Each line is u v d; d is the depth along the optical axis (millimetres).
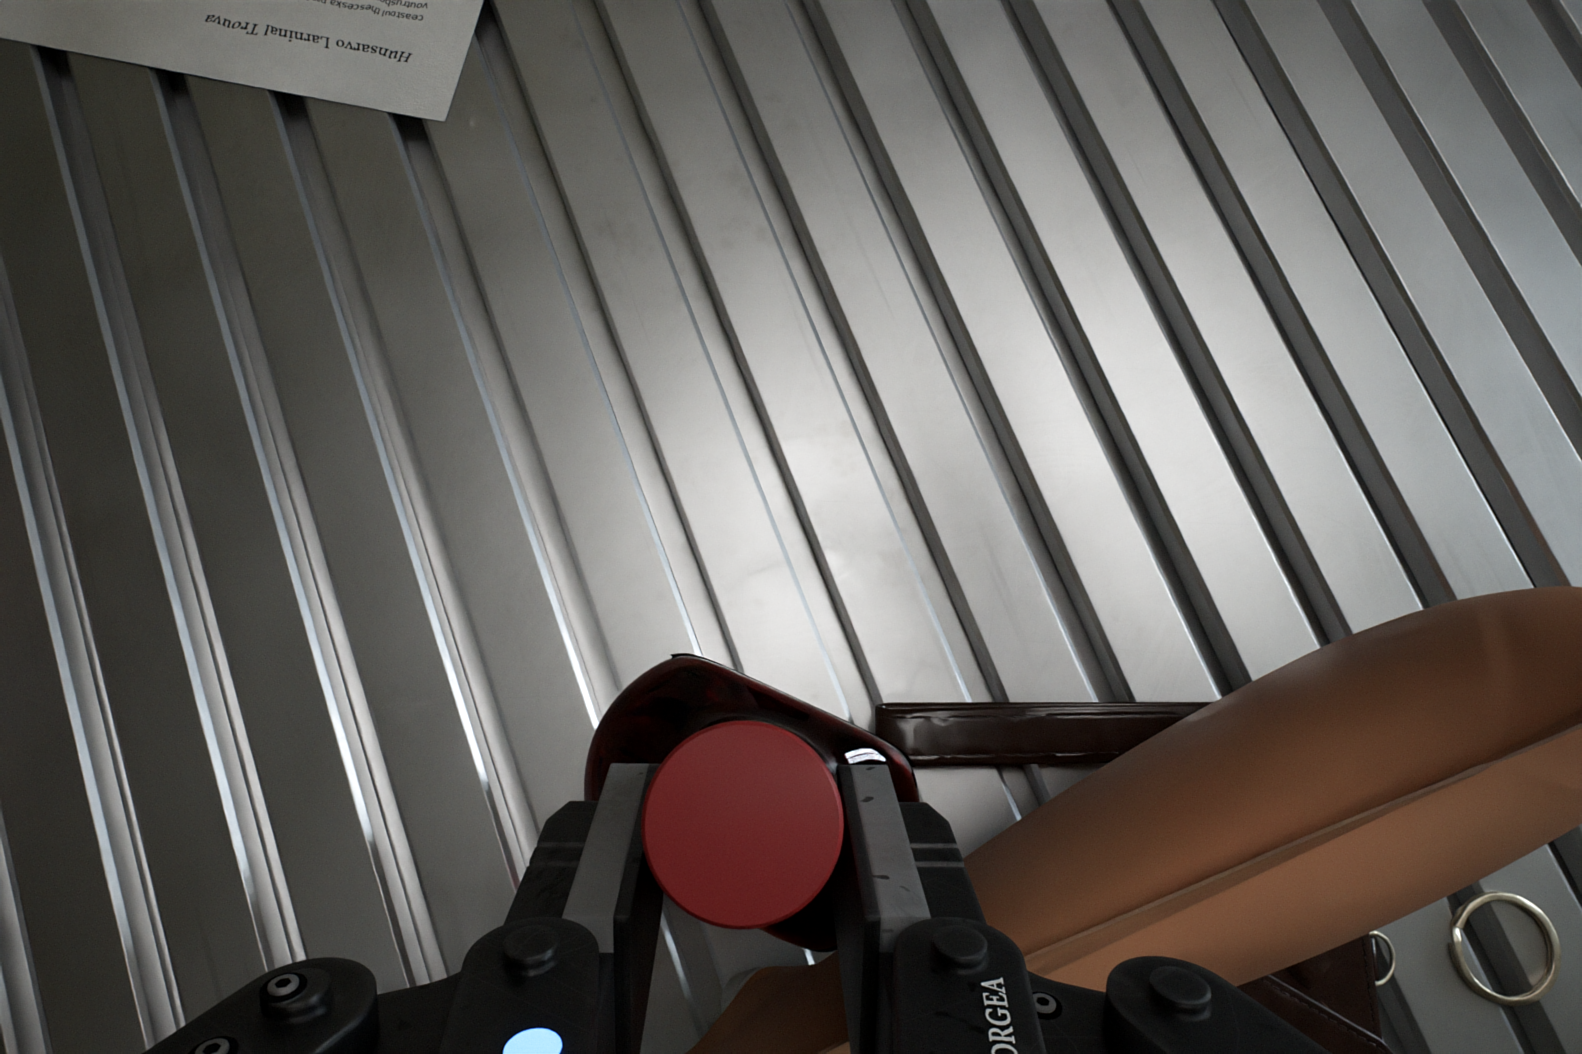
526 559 282
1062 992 95
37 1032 261
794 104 316
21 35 315
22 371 304
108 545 281
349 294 311
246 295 311
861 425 305
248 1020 82
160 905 260
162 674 273
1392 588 285
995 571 284
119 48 315
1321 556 287
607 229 305
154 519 283
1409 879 135
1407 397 298
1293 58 323
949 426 293
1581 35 327
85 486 284
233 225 303
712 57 333
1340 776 137
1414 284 306
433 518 296
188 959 257
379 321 297
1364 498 291
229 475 286
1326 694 153
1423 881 137
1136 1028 83
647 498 299
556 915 105
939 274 305
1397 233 310
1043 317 314
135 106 311
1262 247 310
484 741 280
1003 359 298
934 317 314
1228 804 140
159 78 316
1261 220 310
